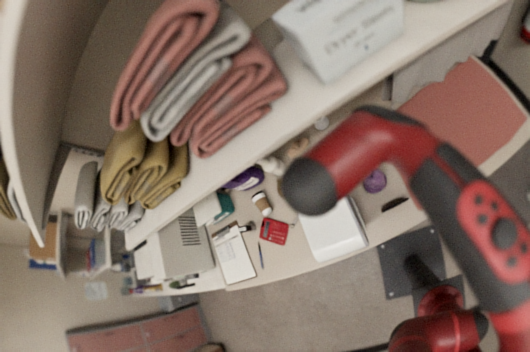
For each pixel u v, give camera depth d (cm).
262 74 24.7
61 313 86.7
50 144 27.8
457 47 25.0
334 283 135.9
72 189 63.8
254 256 83.5
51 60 11.9
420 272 73.2
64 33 11.5
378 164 21.3
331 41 18.9
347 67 23.4
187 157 40.4
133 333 122.4
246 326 168.3
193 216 102.7
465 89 44.9
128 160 28.4
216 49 19.7
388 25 18.1
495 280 6.8
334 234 45.3
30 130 13.0
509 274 5.8
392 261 114.6
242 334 167.9
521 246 5.7
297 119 27.4
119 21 26.6
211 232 102.7
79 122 41.7
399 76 31.2
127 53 34.0
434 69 31.0
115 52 32.1
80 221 38.8
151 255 78.3
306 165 22.7
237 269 86.4
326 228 46.9
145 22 29.9
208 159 37.1
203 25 15.6
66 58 17.2
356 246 42.4
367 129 19.9
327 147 22.4
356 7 15.2
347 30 17.9
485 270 8.0
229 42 19.6
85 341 78.7
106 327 109.5
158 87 19.3
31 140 14.3
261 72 24.8
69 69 22.1
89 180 38.1
